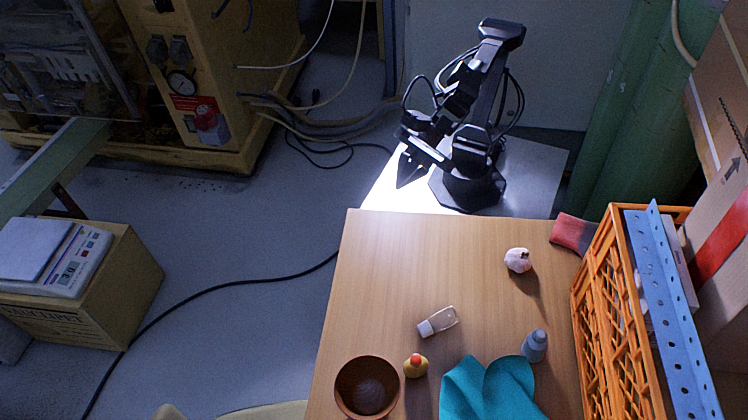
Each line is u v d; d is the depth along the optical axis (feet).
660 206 2.613
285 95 8.505
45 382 5.696
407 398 2.982
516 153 4.807
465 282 3.476
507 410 2.843
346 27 10.316
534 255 3.592
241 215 7.167
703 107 3.210
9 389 5.663
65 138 6.783
